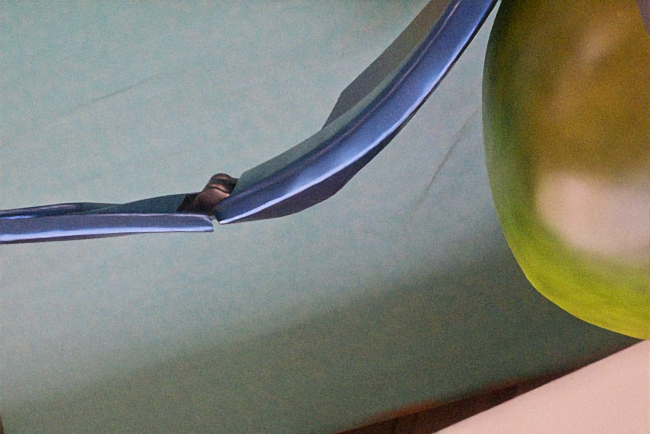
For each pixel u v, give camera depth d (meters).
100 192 0.234
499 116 0.166
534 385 0.263
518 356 0.233
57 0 0.219
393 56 0.203
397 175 0.222
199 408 0.251
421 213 0.224
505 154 0.165
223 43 0.217
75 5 0.219
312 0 0.211
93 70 0.224
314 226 0.229
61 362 0.253
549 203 0.160
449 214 0.223
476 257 0.226
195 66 0.220
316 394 0.245
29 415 0.260
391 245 0.228
